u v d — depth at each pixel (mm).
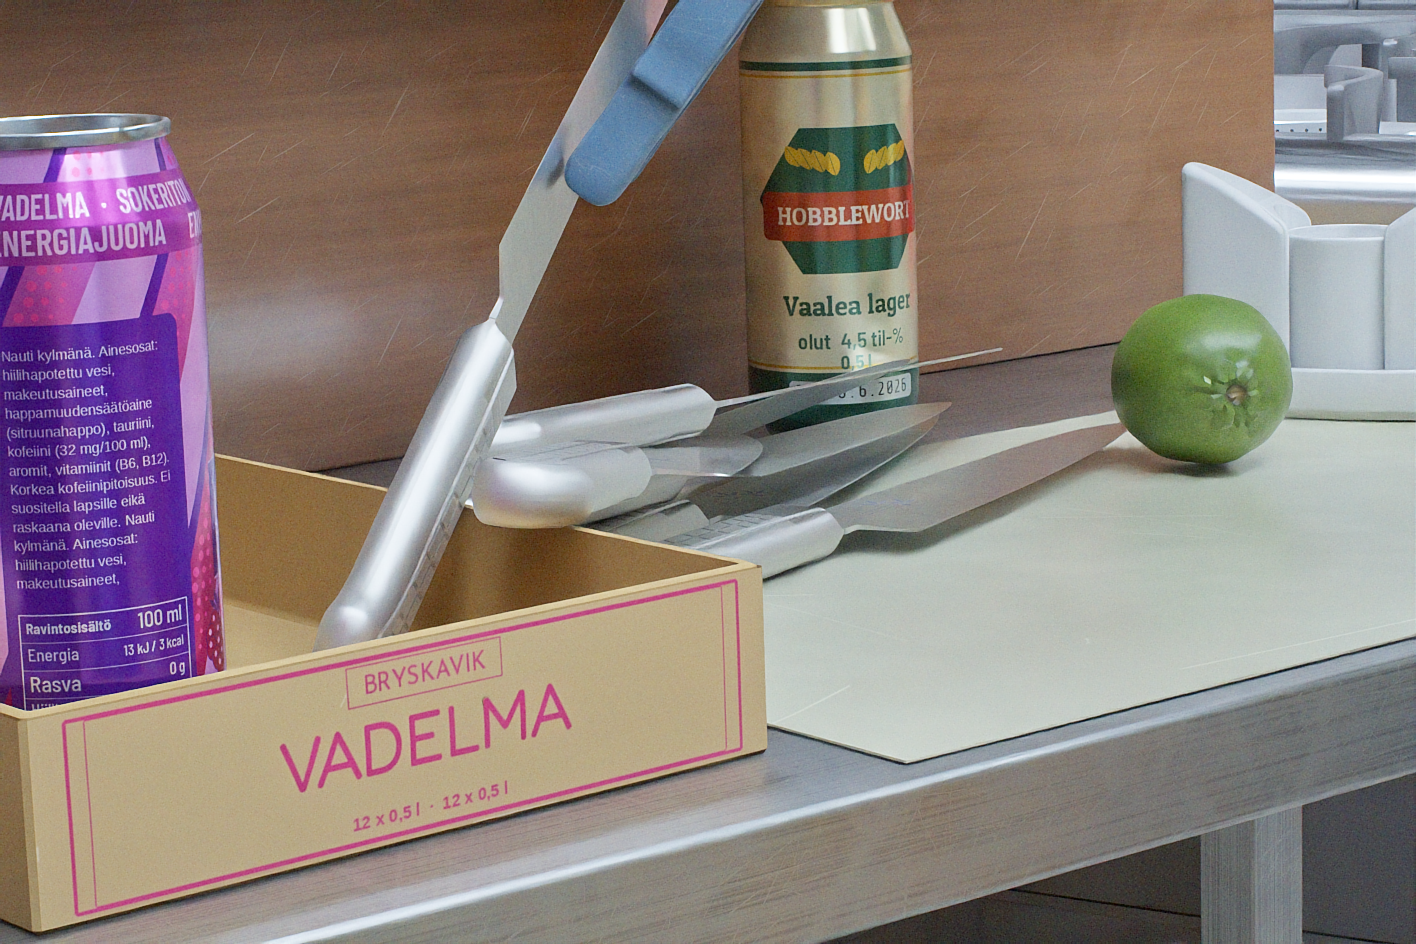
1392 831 2793
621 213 1407
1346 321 1356
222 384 1303
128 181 782
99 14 1254
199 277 803
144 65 1267
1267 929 1657
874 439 1237
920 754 899
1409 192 1787
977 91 1518
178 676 801
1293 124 2001
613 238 1406
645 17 1084
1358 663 984
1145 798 931
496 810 855
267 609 1073
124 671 792
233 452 1309
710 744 897
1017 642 1017
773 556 1099
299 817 817
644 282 1419
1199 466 1279
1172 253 1603
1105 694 954
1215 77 1607
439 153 1350
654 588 881
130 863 789
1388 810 2792
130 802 787
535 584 970
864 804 869
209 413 811
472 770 848
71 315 776
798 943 861
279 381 1318
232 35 1288
